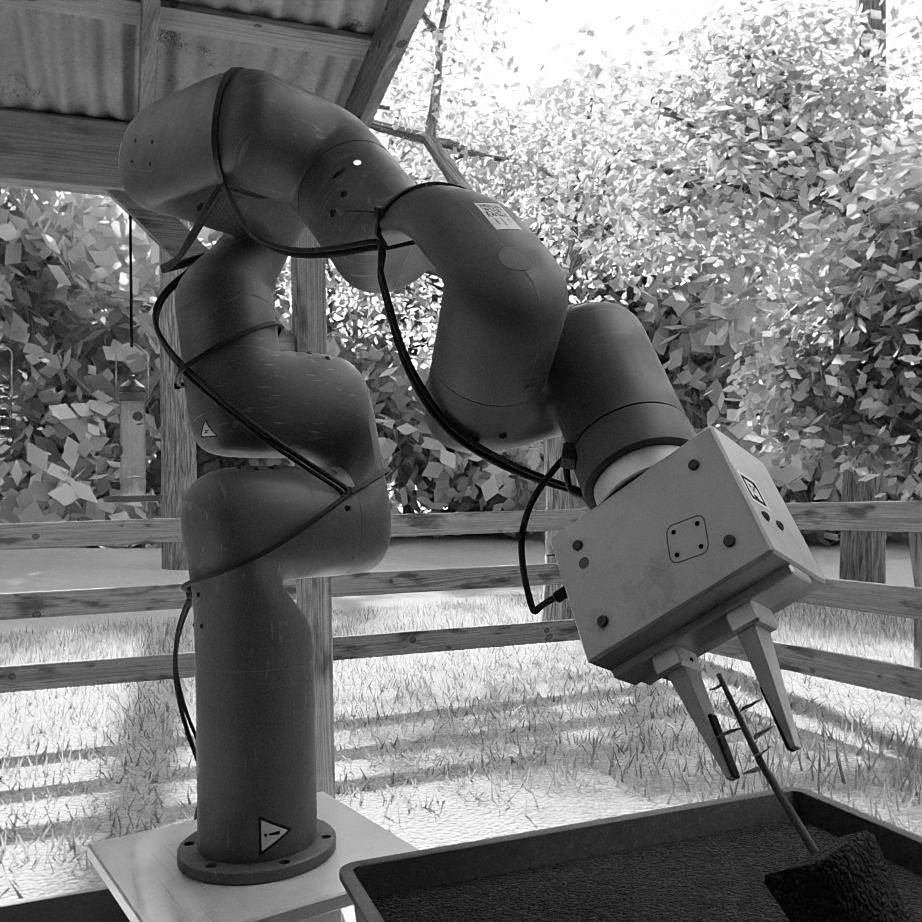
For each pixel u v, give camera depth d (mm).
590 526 508
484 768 3771
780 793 403
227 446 739
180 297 766
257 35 2360
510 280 501
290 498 711
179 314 768
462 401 549
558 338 533
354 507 740
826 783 3501
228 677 687
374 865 544
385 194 616
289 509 707
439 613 8713
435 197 549
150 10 2038
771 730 4138
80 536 4745
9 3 2175
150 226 2513
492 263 507
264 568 694
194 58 2489
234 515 684
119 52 2416
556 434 584
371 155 648
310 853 698
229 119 623
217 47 2438
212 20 2290
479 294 500
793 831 624
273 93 628
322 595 2615
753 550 429
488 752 4146
